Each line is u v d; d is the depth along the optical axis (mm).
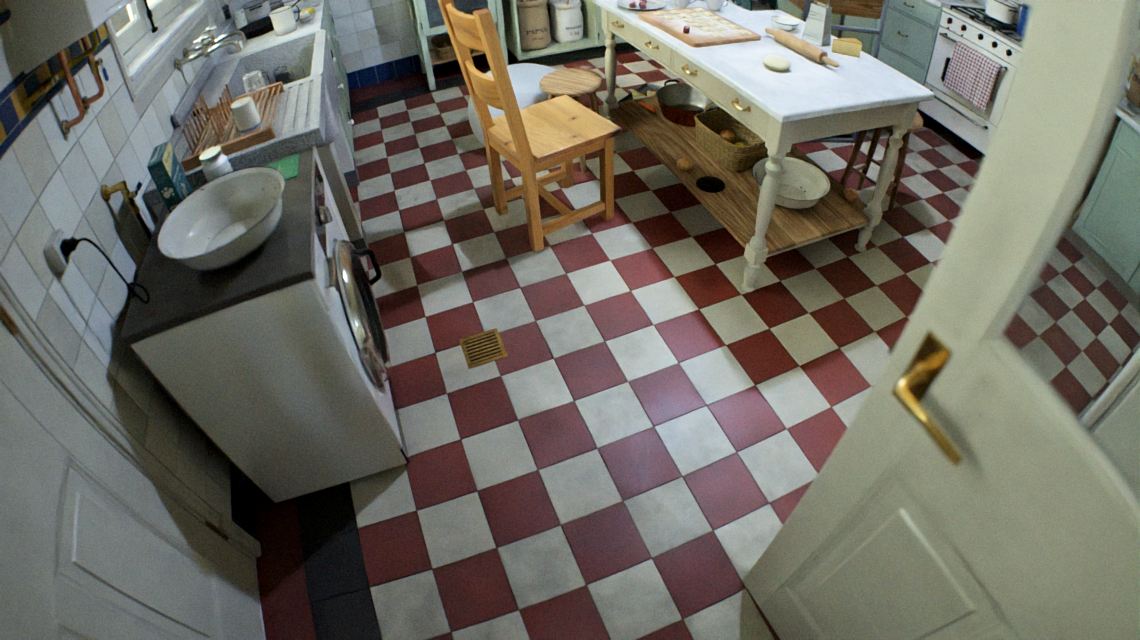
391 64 3848
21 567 485
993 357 502
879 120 1802
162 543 999
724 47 1947
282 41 2261
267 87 1708
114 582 748
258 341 1144
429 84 3660
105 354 990
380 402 1494
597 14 3714
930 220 2494
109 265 1088
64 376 798
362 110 3565
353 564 1463
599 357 1983
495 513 1584
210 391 1174
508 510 1590
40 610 485
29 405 664
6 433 570
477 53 3685
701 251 2360
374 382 1460
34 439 653
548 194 2521
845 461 823
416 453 1732
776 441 1709
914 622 731
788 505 1552
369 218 2640
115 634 668
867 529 820
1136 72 1834
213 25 2275
